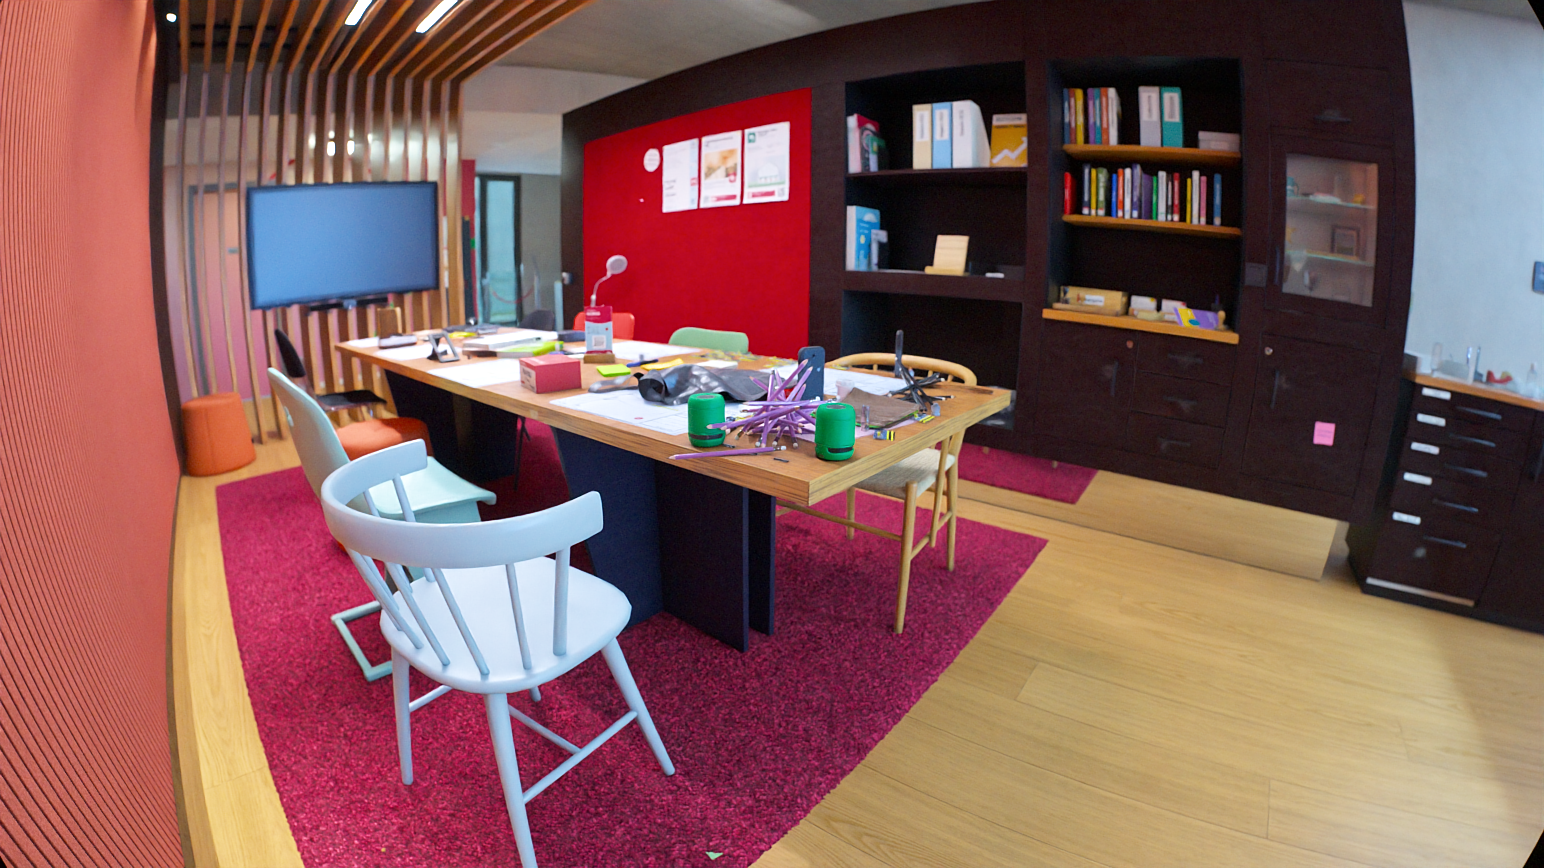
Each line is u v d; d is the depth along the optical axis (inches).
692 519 64.51
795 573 82.15
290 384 44.88
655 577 69.79
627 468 63.91
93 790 14.54
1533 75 47.15
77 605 21.20
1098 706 52.54
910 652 63.70
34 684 13.03
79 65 25.04
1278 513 73.50
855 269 113.18
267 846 30.77
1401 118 46.93
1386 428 57.72
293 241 132.06
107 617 26.08
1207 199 82.79
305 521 90.13
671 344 98.56
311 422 46.29
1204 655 57.89
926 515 101.43
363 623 63.18
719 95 123.23
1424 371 57.25
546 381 56.60
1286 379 67.37
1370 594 62.90
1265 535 75.29
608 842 38.29
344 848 32.63
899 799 43.72
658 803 42.63
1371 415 59.14
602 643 36.87
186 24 73.72
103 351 39.48
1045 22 77.68
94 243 36.59
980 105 103.62
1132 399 83.95
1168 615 67.28
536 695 53.58
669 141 135.39
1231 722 46.27
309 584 69.96
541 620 38.77
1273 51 56.71
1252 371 70.67
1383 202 52.20
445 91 155.93
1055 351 90.81
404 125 149.25
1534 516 41.74
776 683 58.86
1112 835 36.71
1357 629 56.02
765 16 148.70
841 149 107.69
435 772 42.63
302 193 130.66
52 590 18.07
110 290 44.09
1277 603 65.95
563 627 33.81
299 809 34.95
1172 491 85.07
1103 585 76.55
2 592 12.59
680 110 131.46
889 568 83.48
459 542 27.55
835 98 105.77
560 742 38.86
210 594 63.80
